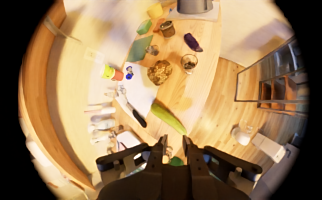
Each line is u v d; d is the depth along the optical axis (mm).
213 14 122
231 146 610
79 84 188
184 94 209
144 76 285
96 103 316
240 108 615
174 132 219
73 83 156
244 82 582
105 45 230
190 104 200
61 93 102
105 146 442
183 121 207
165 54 243
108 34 206
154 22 288
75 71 148
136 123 302
